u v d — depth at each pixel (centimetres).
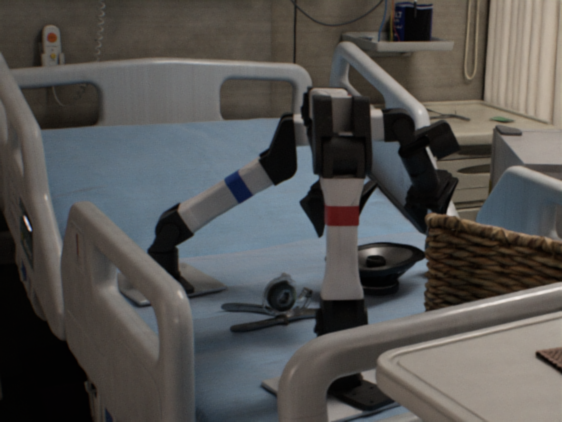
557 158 261.1
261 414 174.1
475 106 380.5
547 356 126.4
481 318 142.3
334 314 178.0
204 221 224.7
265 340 204.3
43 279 234.1
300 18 348.4
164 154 290.4
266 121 319.5
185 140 300.2
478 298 191.9
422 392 116.0
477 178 340.4
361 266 232.0
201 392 181.4
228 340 203.1
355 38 347.4
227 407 176.1
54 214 236.8
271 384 182.7
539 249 183.0
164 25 327.3
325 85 359.5
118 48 322.4
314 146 174.5
